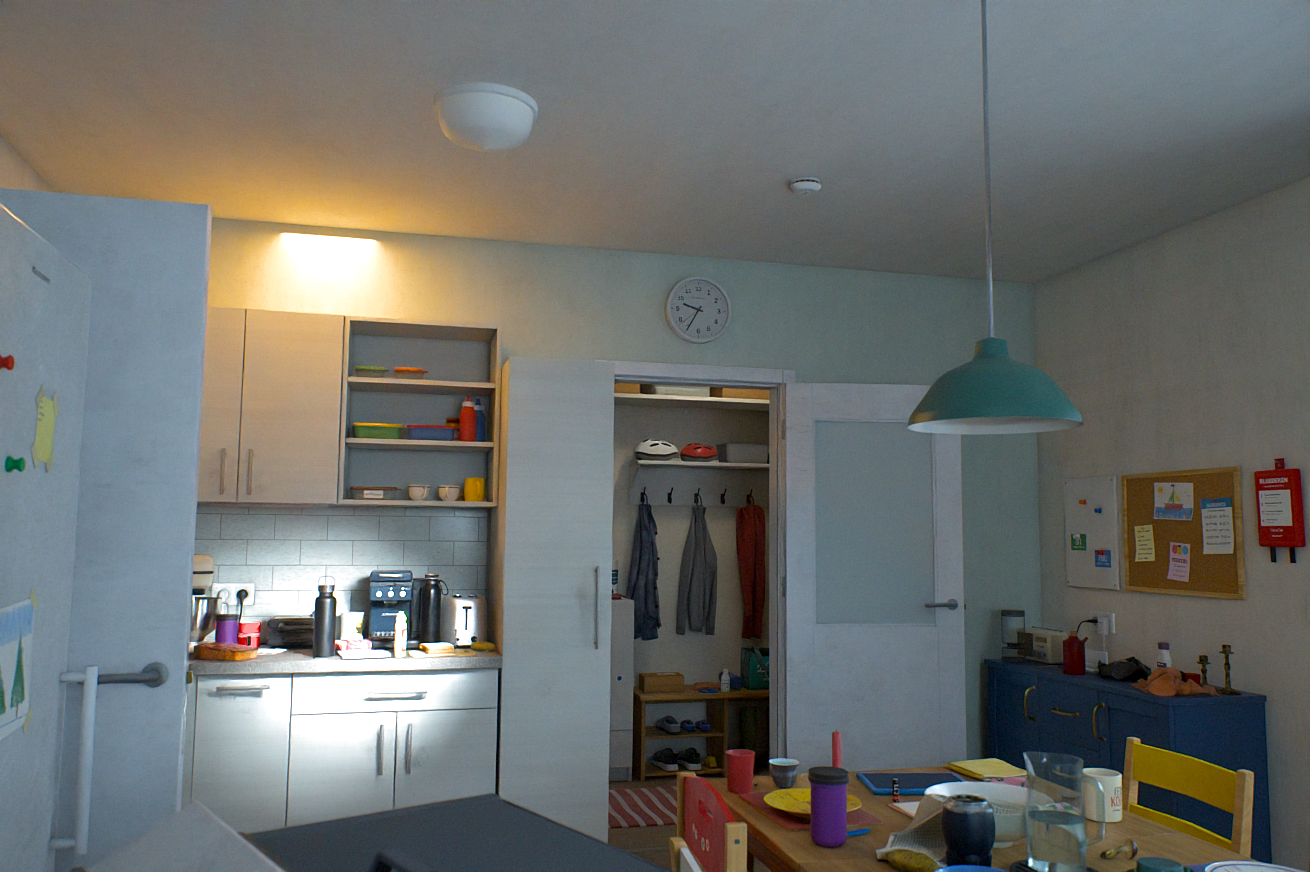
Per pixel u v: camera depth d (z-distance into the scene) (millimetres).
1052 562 4811
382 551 4135
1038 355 4971
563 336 4408
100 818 2064
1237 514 3741
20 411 1645
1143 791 3631
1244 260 3771
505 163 3457
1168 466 4108
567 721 3689
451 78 2812
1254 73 2735
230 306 4074
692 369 4529
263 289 4112
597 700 3723
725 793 2368
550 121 3100
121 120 3124
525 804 3625
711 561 5991
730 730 6084
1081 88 2837
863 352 4765
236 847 933
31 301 1676
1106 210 3892
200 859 937
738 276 4640
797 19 2472
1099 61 2675
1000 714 4496
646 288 4523
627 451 6078
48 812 1849
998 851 1952
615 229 4197
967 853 1800
